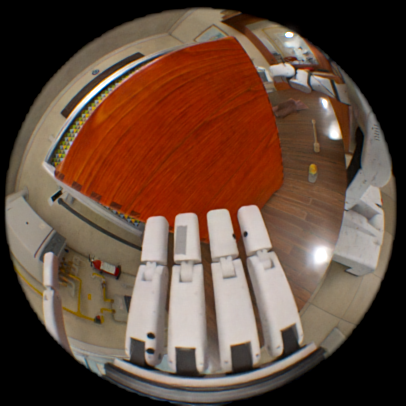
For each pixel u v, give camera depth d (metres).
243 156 0.170
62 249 0.466
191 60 0.066
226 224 0.067
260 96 0.126
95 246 0.932
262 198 0.258
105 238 0.990
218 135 0.133
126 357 0.234
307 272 0.151
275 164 0.226
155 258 0.058
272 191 0.271
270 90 0.848
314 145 0.229
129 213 0.125
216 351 0.144
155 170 0.119
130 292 0.969
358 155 0.122
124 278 1.104
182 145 0.120
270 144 0.188
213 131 0.128
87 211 0.828
